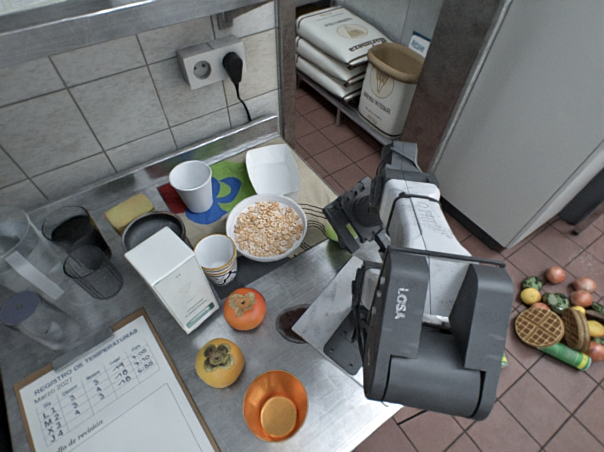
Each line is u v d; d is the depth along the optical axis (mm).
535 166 1404
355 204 603
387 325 255
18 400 547
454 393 253
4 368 579
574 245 1827
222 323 630
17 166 666
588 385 1411
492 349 248
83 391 555
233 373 540
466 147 1641
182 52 678
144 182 815
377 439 1291
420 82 1577
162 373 572
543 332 1441
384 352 256
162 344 602
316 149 2266
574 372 1441
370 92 2004
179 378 569
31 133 639
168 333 618
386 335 255
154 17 387
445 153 1764
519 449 1276
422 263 258
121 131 734
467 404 253
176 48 682
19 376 572
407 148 512
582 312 1523
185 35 675
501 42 1300
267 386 510
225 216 778
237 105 858
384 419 539
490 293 246
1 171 655
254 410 509
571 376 1431
